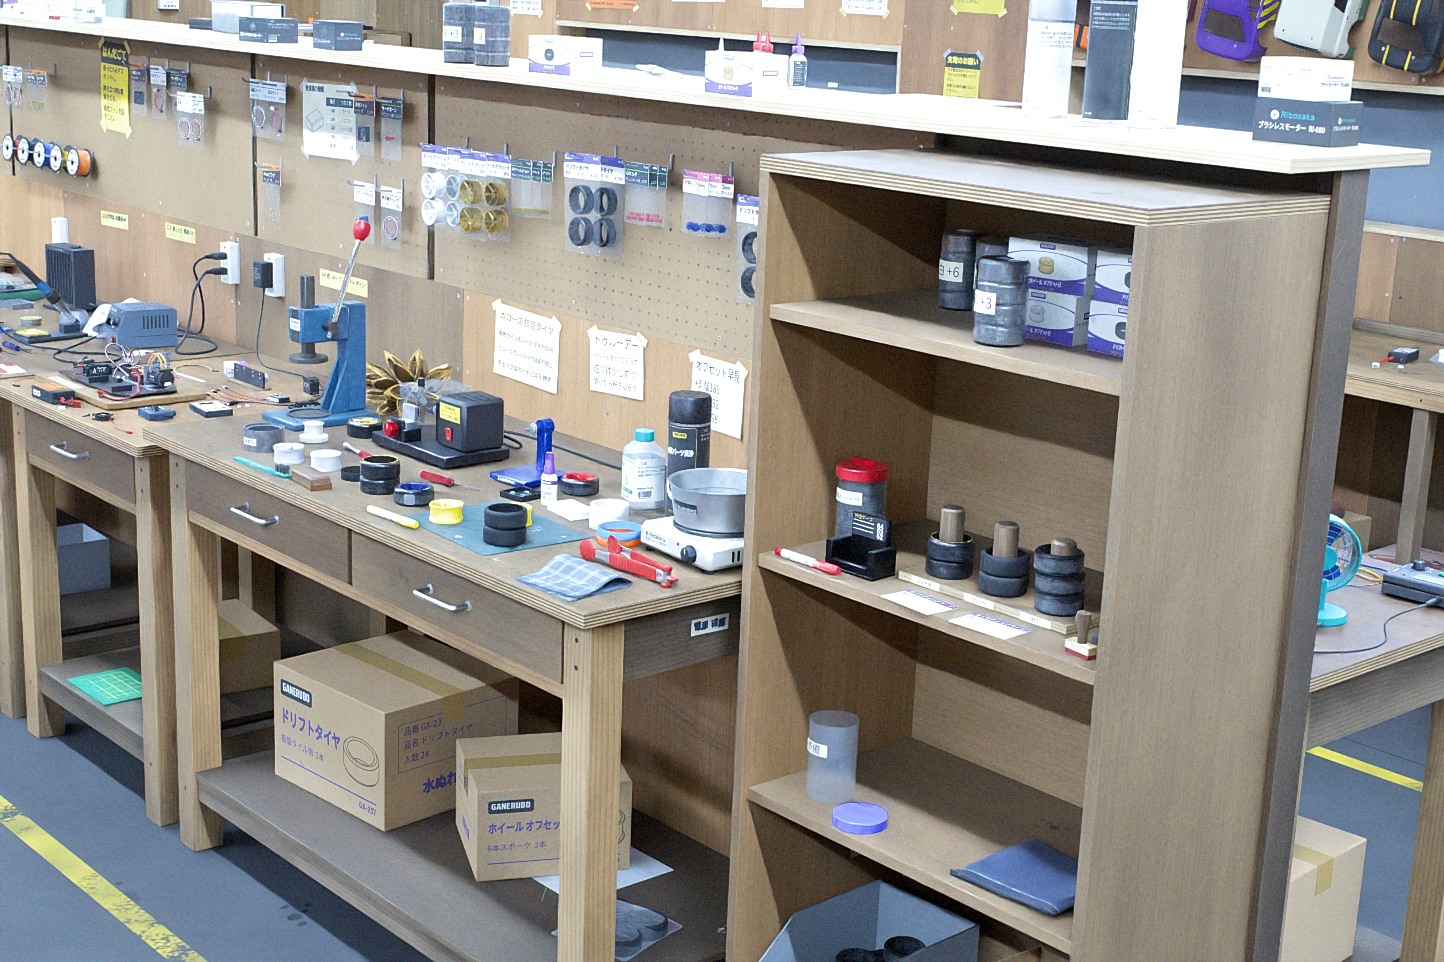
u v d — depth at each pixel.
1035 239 2.546
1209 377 2.383
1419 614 2.978
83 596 4.734
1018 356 2.441
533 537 3.039
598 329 3.607
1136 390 2.294
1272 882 2.702
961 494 2.989
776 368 2.779
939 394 2.996
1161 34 2.723
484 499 3.247
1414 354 5.024
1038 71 2.881
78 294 4.923
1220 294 2.362
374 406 3.881
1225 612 2.511
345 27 3.997
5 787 4.047
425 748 3.558
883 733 3.090
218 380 4.250
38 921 3.501
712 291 3.361
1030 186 2.426
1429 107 5.410
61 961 3.367
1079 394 2.797
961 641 3.029
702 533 2.922
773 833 2.974
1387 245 5.400
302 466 3.409
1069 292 2.520
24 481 4.168
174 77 4.627
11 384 4.133
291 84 4.294
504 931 3.188
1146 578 2.384
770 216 2.712
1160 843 2.524
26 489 4.166
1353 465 5.565
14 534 4.314
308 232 4.323
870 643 3.027
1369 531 5.326
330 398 3.769
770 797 2.884
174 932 3.481
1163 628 2.429
